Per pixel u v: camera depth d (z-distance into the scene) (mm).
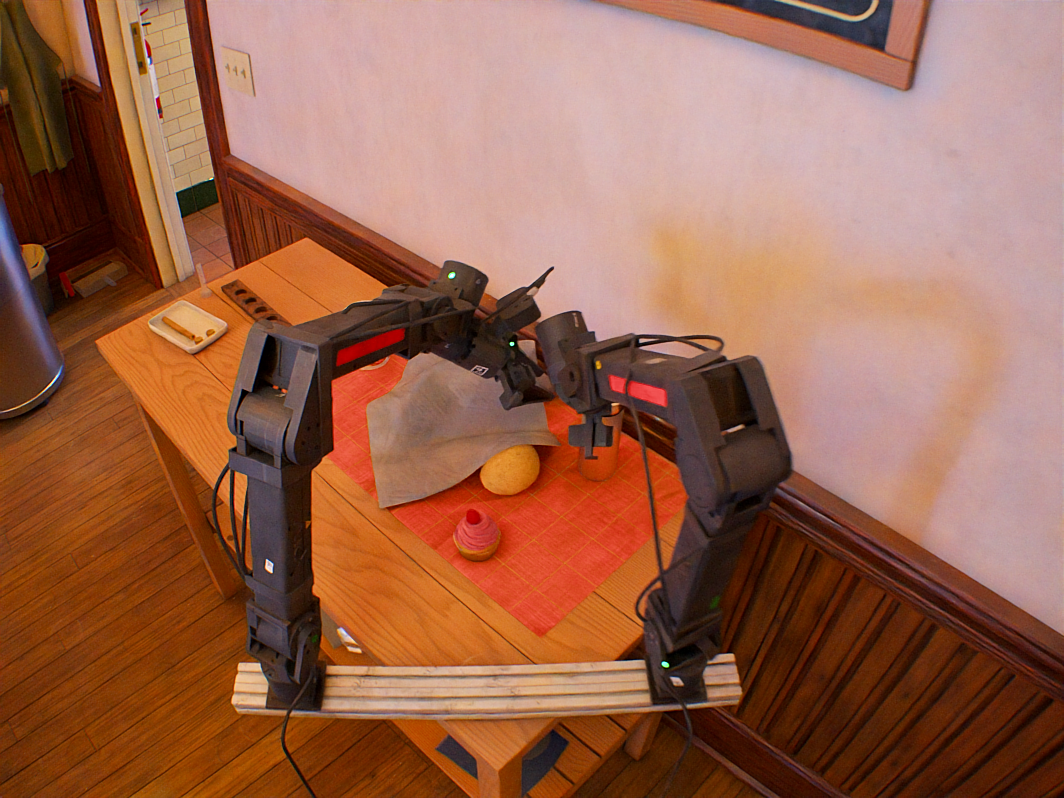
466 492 1179
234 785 1621
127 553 2127
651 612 838
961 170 760
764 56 868
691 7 880
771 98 892
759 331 1088
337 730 1753
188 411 1309
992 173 734
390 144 1503
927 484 991
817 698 1357
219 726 1737
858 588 1156
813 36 789
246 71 1770
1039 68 637
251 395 704
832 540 1145
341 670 912
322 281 1623
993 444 885
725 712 1599
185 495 1753
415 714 889
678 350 1223
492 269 1466
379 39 1364
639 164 1095
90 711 1725
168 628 1943
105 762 1624
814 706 1375
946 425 928
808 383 1067
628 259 1205
